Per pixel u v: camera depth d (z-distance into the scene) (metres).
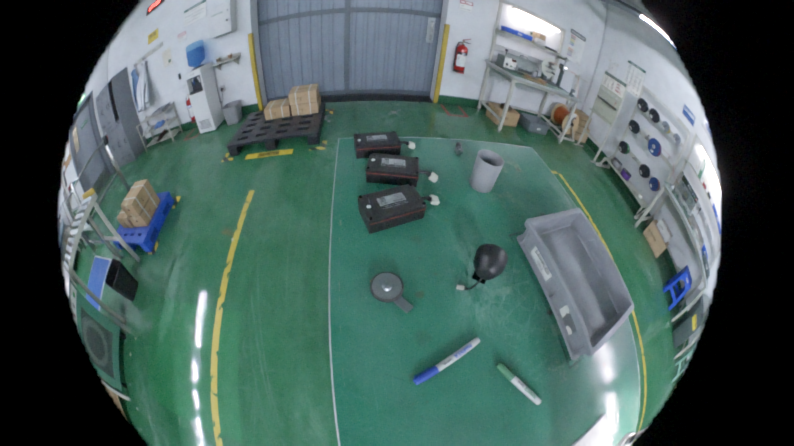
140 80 1.358
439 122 2.587
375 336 0.379
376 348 0.364
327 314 1.134
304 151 2.047
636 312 1.042
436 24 2.300
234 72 2.155
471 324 0.398
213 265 1.221
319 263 1.328
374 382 0.323
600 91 2.045
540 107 3.039
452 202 0.605
